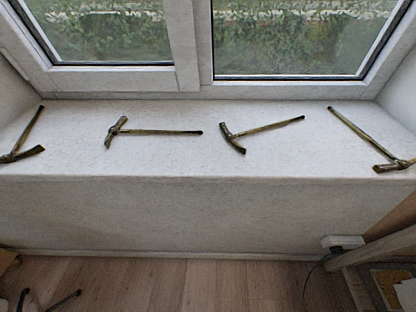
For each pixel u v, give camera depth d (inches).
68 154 15.14
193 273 41.22
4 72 17.88
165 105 20.54
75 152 15.30
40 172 13.79
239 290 38.96
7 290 39.30
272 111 19.48
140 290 39.10
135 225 27.32
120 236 32.07
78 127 17.76
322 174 13.43
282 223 25.43
